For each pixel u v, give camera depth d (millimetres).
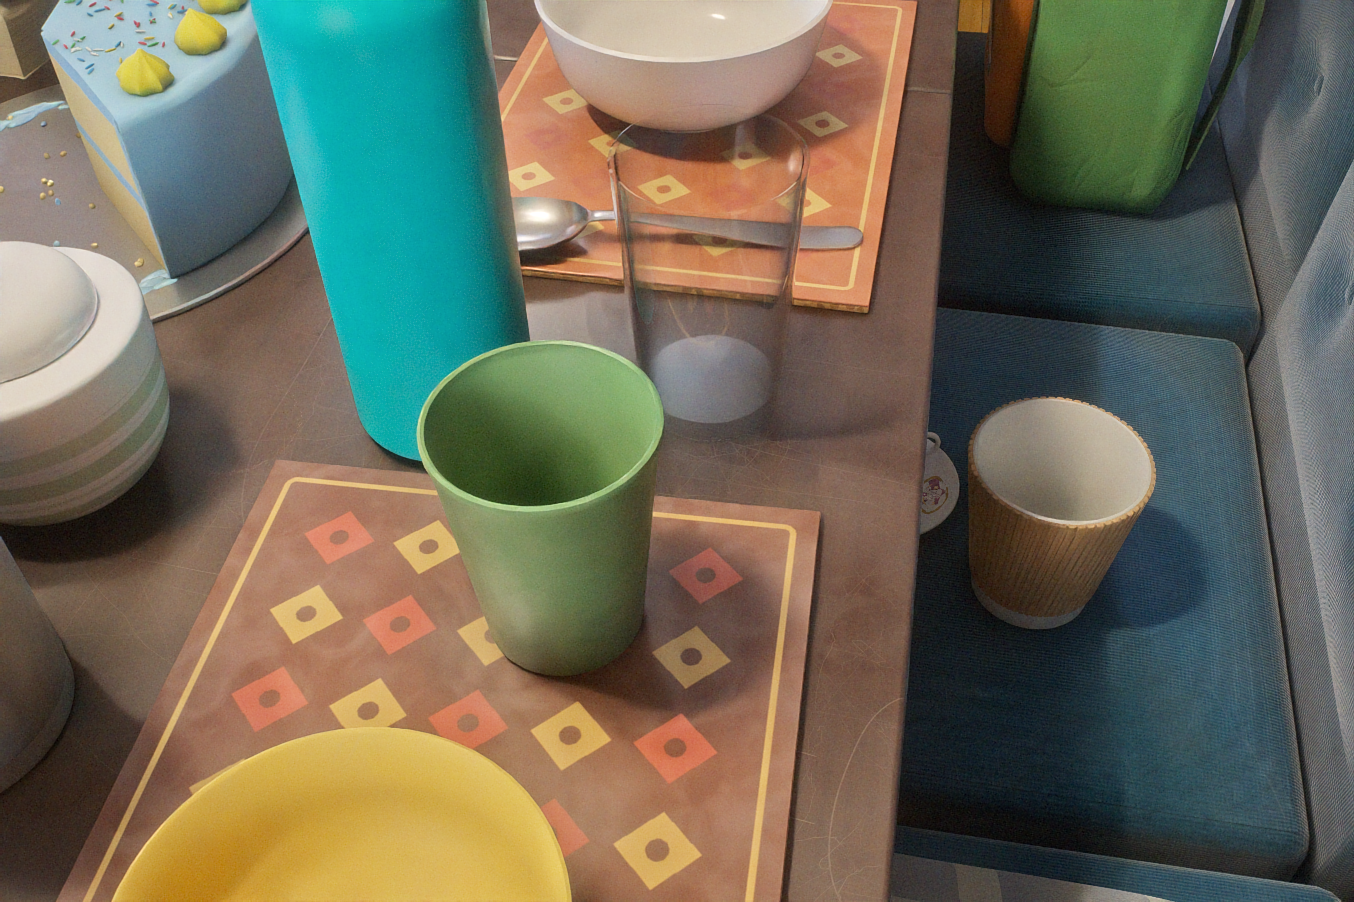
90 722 443
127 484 497
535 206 625
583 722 434
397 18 390
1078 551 724
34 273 460
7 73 752
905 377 556
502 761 424
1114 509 779
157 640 467
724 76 618
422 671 449
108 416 468
